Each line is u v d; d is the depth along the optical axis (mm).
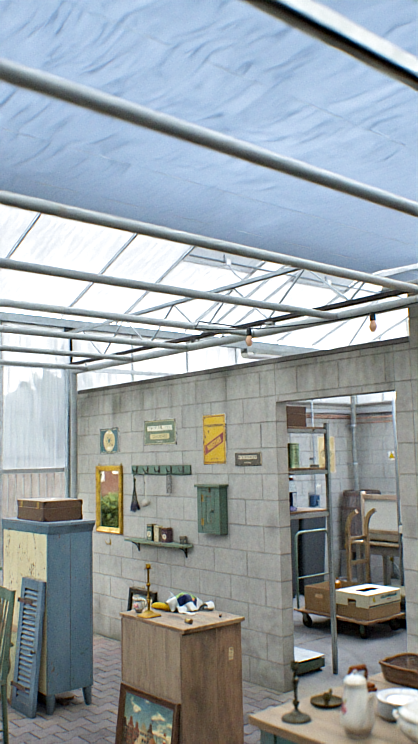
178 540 6507
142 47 2167
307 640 6996
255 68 2288
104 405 7566
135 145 2829
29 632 5223
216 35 2093
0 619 4575
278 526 5582
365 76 2354
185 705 3867
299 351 7202
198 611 4338
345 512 10323
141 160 2969
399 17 2026
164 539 6533
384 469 10572
